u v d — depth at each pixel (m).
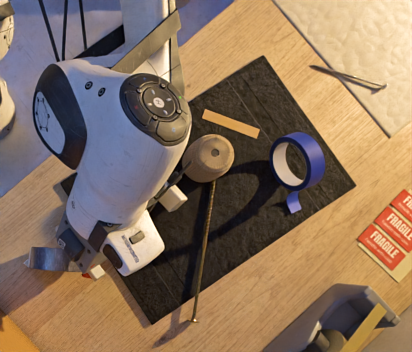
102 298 0.619
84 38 0.401
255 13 0.665
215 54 0.658
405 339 0.570
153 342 0.612
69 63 0.337
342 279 0.622
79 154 0.337
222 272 0.619
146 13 0.352
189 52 0.658
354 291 0.563
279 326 0.615
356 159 0.641
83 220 0.384
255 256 0.626
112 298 0.619
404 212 0.631
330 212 0.633
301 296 0.620
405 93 0.652
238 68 0.656
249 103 0.645
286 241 0.628
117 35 0.405
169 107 0.285
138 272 0.618
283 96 0.647
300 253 0.626
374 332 0.614
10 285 0.621
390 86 0.653
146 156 0.284
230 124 0.641
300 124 0.642
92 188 0.344
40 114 0.360
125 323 0.615
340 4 0.667
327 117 0.648
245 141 0.639
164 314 0.612
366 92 0.652
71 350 0.611
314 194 0.631
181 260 0.620
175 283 0.617
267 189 0.632
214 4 0.815
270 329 0.615
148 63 0.364
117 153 0.292
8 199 0.634
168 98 0.288
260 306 0.618
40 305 0.618
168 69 0.372
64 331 0.614
